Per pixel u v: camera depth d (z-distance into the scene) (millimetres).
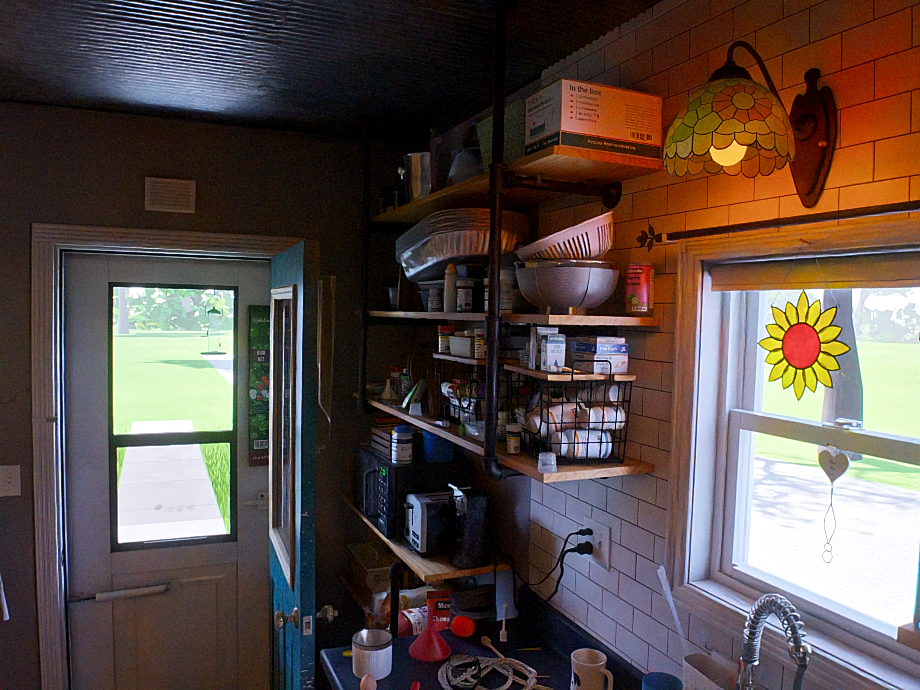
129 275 2664
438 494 2285
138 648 2751
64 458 2555
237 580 2900
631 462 1579
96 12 1631
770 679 1256
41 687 2497
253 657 2936
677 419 1479
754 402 1438
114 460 2680
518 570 2160
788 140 1061
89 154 2477
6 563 2434
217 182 2665
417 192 2379
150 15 1652
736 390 1471
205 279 2779
